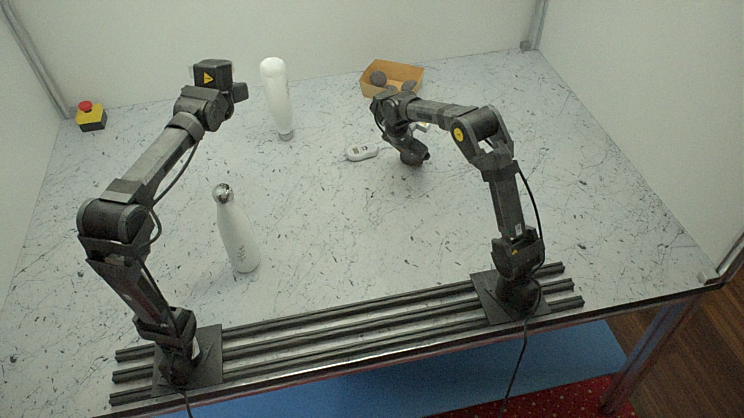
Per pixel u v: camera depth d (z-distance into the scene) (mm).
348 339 1136
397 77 1782
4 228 1281
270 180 1480
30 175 1447
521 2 1779
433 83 1775
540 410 1789
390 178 1470
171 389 1045
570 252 1274
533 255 1057
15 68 1470
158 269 1281
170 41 1623
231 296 1221
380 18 1714
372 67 1766
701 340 1944
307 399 1600
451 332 1129
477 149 977
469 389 1604
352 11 1676
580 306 1165
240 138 1611
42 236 1366
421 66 1847
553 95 1706
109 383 1086
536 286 1092
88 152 1590
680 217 1318
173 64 1678
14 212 1337
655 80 1320
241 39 1666
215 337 1120
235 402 1601
